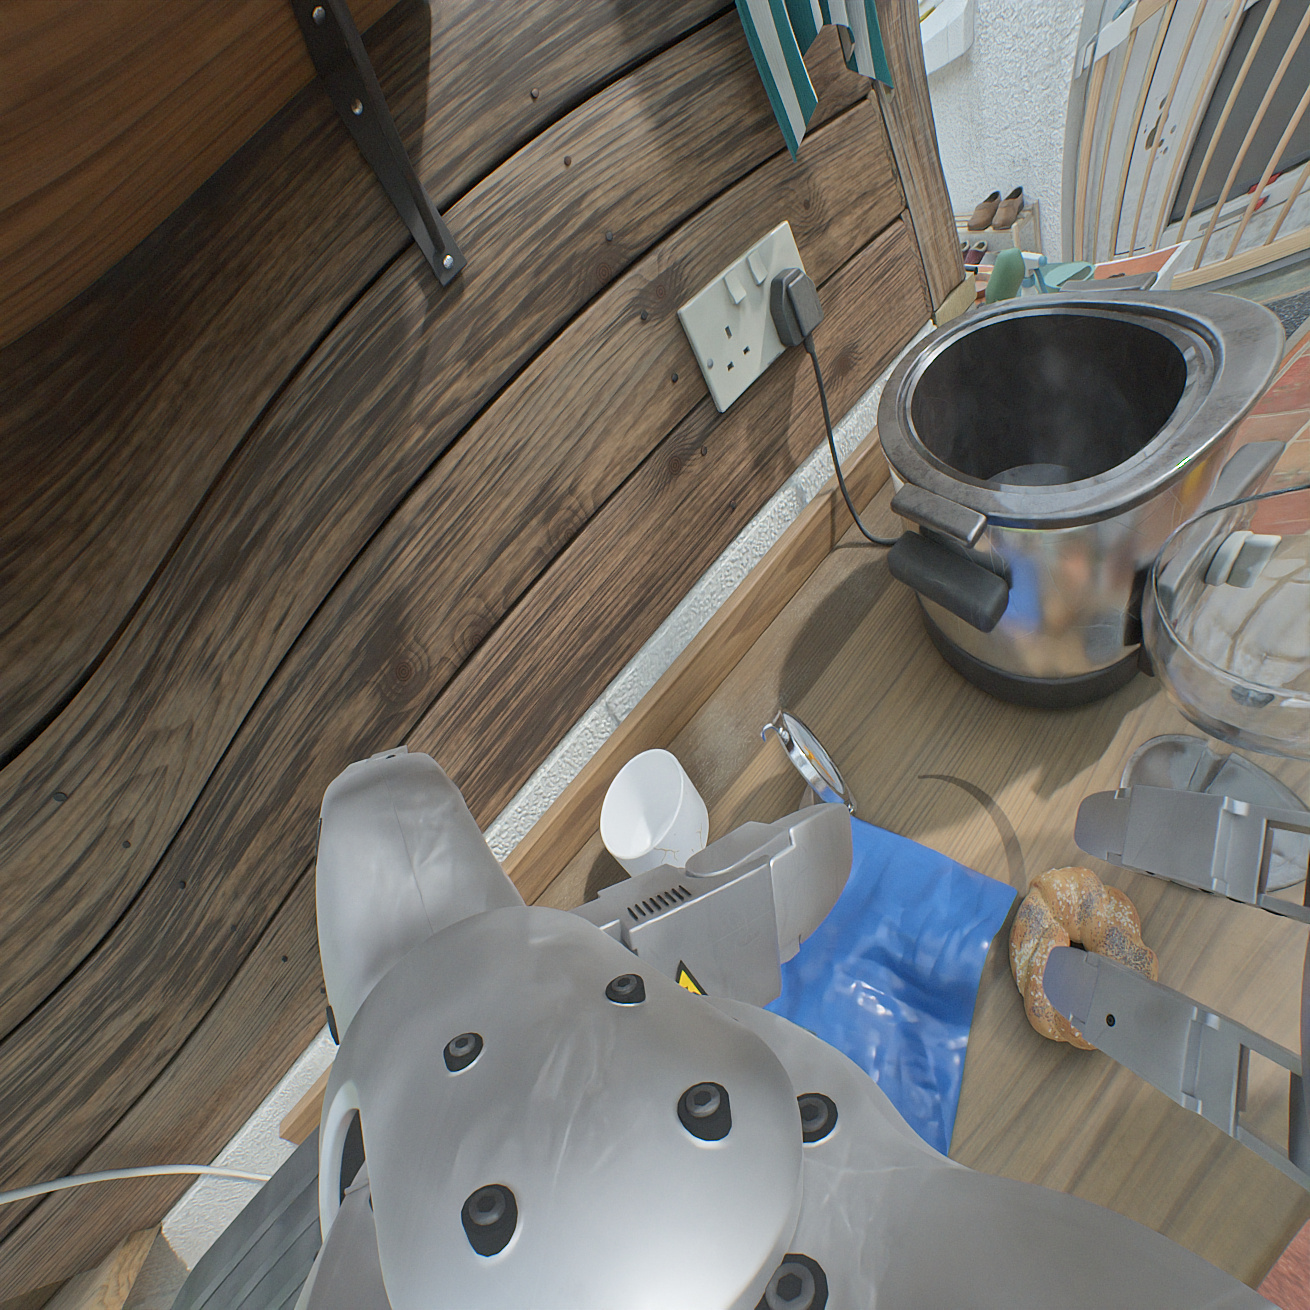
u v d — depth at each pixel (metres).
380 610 0.396
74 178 0.195
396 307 0.327
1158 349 0.259
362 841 0.087
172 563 0.299
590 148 0.344
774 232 0.426
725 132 0.381
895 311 0.532
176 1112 0.430
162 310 0.250
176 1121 0.433
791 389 0.505
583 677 0.506
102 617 0.283
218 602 0.326
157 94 0.192
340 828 0.089
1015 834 0.315
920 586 0.331
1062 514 0.235
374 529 0.375
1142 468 0.213
